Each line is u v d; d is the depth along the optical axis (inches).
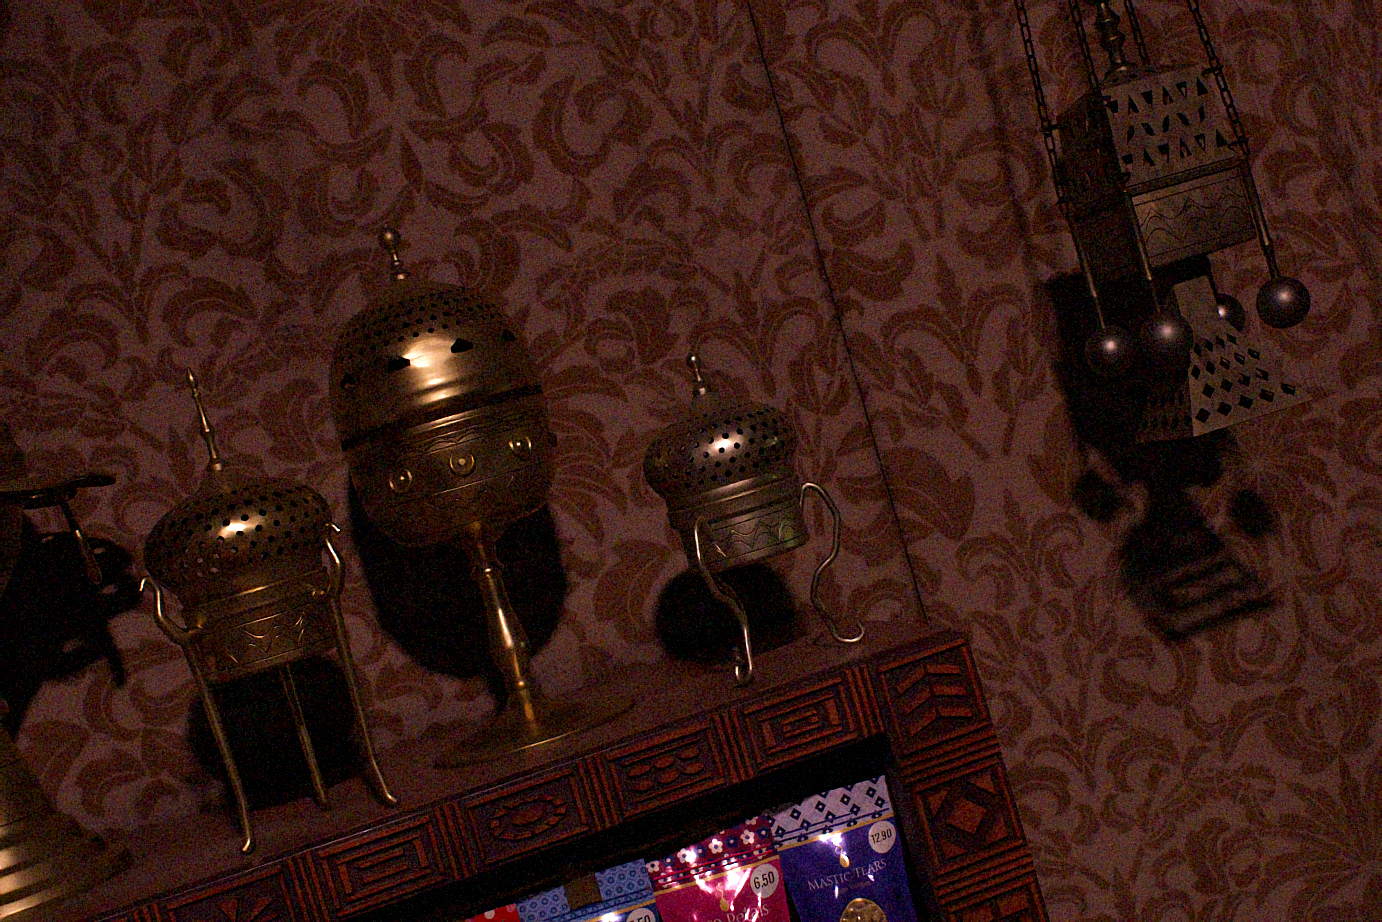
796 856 43.92
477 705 52.97
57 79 50.99
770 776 54.05
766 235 55.60
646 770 40.75
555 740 43.74
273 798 48.69
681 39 55.35
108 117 51.30
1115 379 56.64
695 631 54.60
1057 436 55.89
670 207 55.01
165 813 50.63
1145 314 56.67
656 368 54.70
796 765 54.26
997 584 55.47
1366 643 58.57
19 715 50.01
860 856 43.73
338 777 49.05
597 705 45.42
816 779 54.38
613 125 54.35
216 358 51.69
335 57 52.88
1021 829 42.94
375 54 53.16
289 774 51.63
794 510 44.40
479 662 53.04
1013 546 55.41
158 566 40.24
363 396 43.93
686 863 43.27
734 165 55.52
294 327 51.95
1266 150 57.56
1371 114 58.52
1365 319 57.14
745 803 53.84
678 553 54.59
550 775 40.27
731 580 54.94
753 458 43.36
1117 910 55.65
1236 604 56.93
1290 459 58.16
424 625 52.63
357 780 47.36
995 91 56.03
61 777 50.19
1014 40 56.33
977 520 55.43
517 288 53.82
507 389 44.31
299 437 52.12
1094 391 56.45
